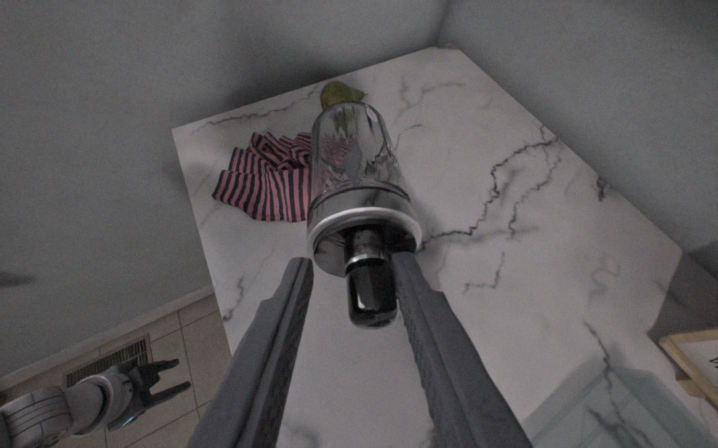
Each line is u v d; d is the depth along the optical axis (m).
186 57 0.382
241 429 0.053
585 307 0.307
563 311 0.305
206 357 1.062
